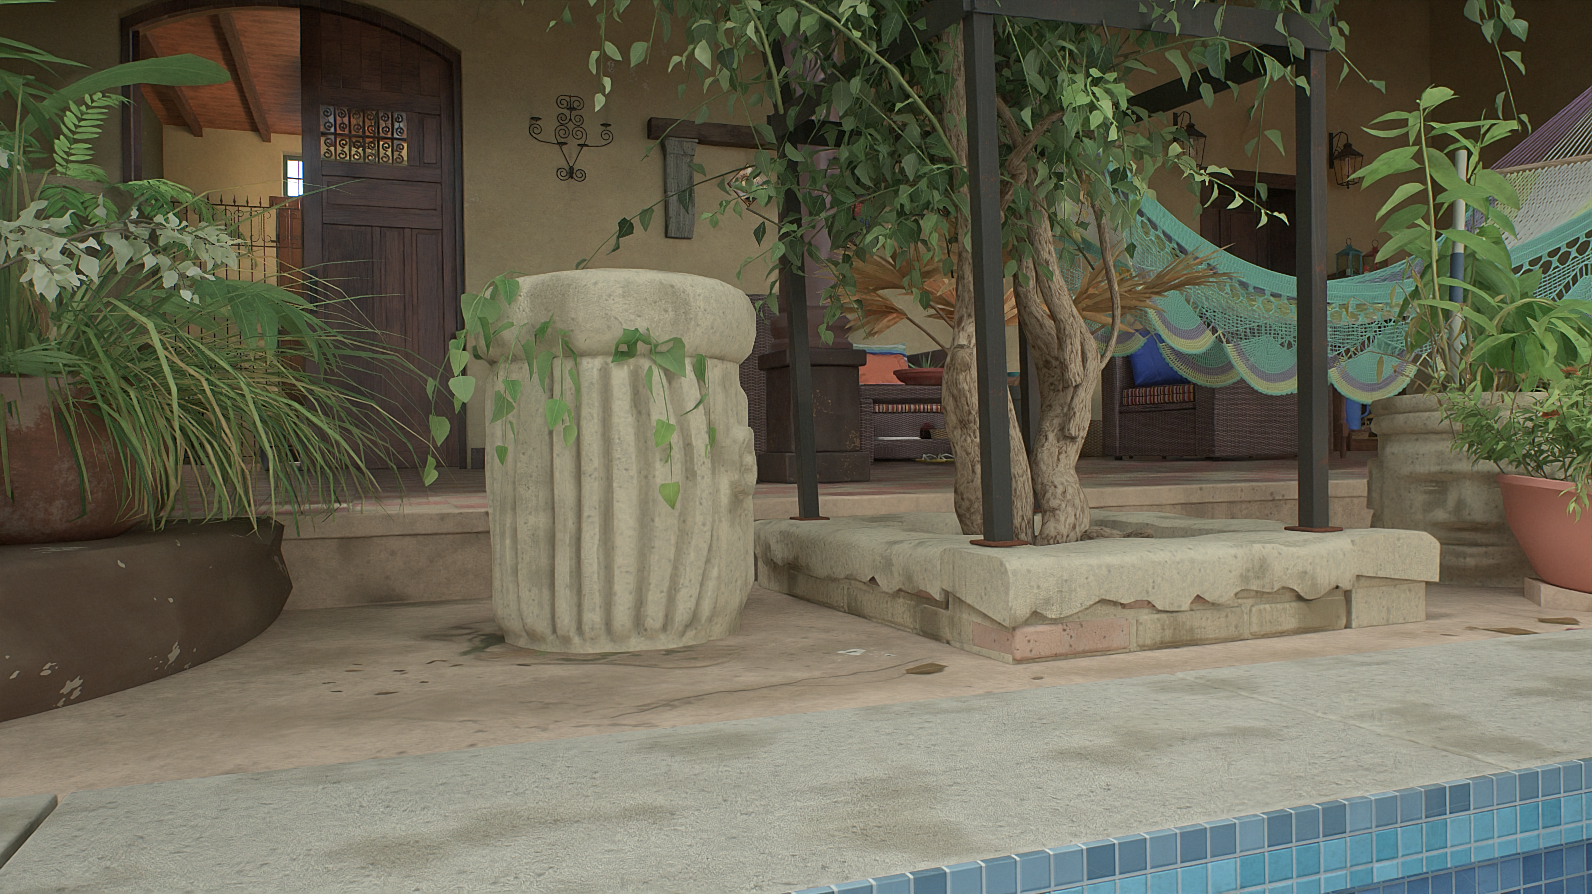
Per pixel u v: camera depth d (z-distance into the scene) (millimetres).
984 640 1456
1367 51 9409
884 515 2297
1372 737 967
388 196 6739
